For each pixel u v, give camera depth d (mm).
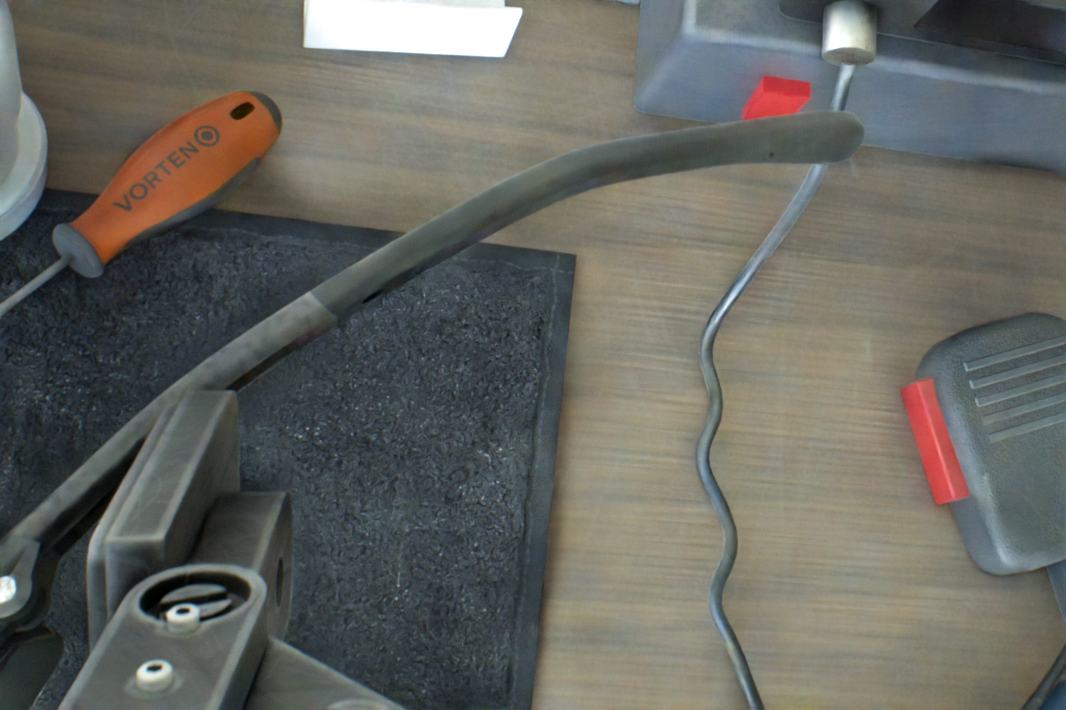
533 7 553
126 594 148
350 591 474
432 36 522
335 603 472
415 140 526
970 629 533
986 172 587
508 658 482
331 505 480
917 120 546
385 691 469
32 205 469
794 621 516
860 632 521
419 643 476
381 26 511
